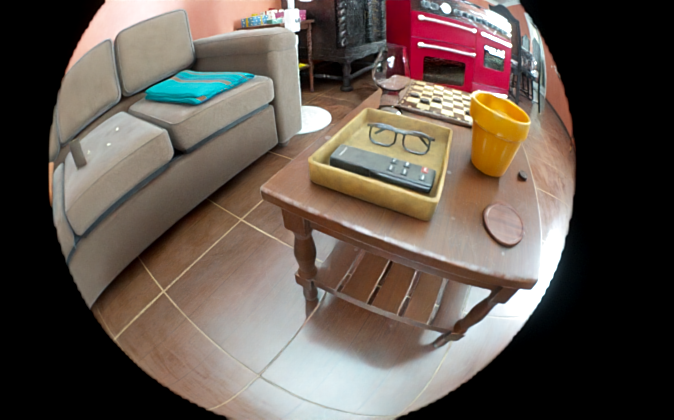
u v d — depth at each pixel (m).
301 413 0.310
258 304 0.621
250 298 0.637
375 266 0.552
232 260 0.752
